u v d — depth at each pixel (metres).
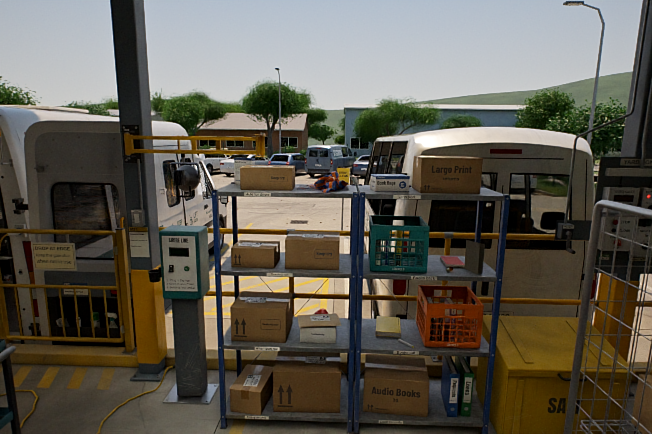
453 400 2.614
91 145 3.215
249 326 2.576
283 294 2.778
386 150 8.196
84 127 3.217
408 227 2.407
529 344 2.627
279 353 2.828
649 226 2.841
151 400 2.928
